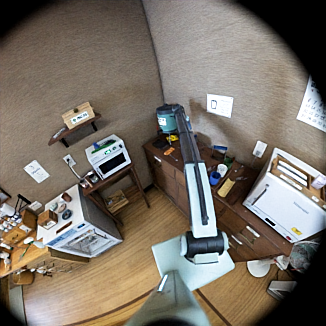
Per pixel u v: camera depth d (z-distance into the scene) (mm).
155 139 1309
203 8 256
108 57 650
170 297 89
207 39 406
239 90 479
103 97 821
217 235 319
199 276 345
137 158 1374
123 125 1058
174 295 92
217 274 324
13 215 588
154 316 55
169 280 204
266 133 465
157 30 585
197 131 1005
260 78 331
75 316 628
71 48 485
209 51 458
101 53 608
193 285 325
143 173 1572
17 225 698
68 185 1048
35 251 661
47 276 957
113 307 730
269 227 373
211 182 667
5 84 363
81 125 694
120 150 890
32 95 522
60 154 863
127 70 783
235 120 621
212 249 297
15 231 692
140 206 1647
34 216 922
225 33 303
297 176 243
